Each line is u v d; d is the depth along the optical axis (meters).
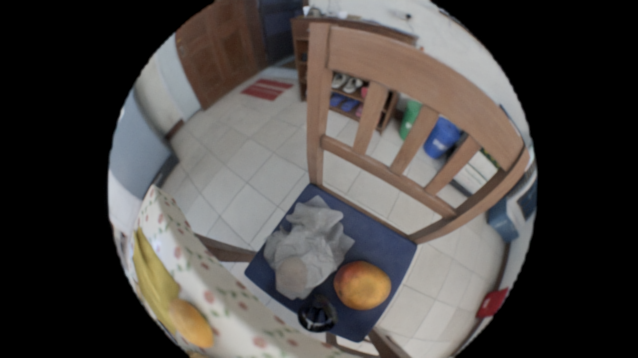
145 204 0.169
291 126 1.265
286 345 0.115
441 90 0.150
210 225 0.907
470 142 0.172
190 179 1.067
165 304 0.094
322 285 0.395
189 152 1.199
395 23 0.585
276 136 1.220
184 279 0.127
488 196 0.185
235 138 1.232
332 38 0.175
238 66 1.442
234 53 1.254
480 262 0.723
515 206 0.525
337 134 1.218
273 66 1.895
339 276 0.339
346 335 0.322
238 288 0.178
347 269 0.337
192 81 1.061
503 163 0.134
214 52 1.026
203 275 0.143
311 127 0.343
